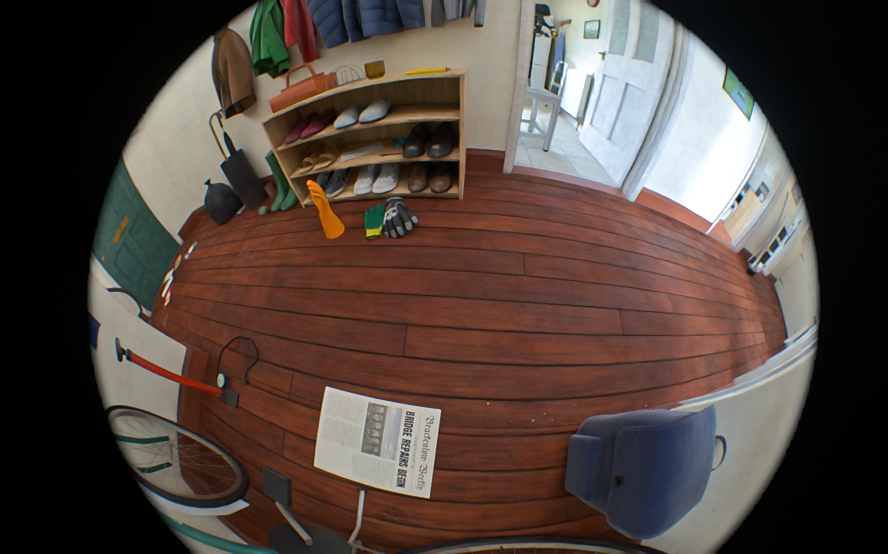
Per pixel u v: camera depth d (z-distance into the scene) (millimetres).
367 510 453
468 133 962
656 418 288
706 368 599
